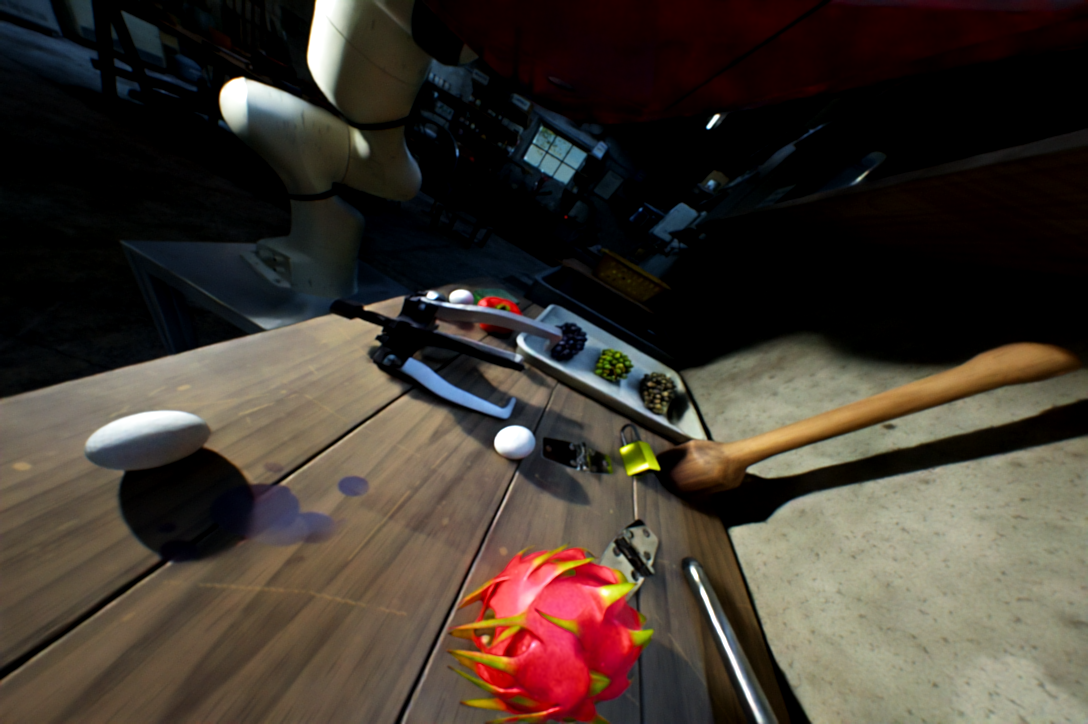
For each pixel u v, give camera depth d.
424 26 0.226
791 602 0.282
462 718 0.147
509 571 0.176
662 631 0.230
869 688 0.215
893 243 0.408
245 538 0.161
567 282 1.262
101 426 0.169
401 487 0.222
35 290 0.826
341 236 0.516
